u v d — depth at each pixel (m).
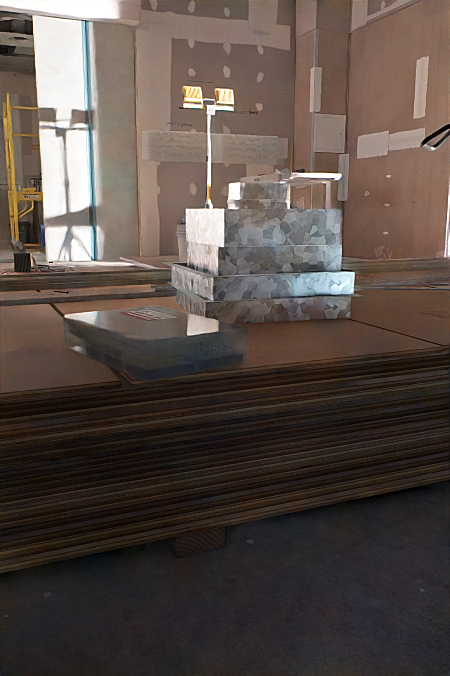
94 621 0.835
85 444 0.887
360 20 6.496
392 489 1.131
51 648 0.783
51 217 6.316
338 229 1.432
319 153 6.811
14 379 0.920
